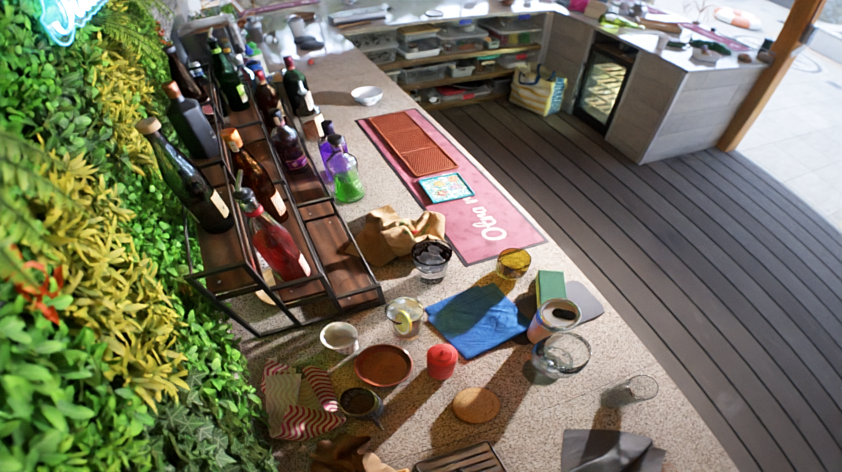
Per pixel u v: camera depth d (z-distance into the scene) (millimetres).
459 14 2463
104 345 401
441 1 2702
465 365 899
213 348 718
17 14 383
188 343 636
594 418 793
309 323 976
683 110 2254
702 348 1756
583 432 772
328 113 1621
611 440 753
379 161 1392
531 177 2607
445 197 1249
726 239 2196
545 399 832
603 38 2478
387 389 867
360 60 1970
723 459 688
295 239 979
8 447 218
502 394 847
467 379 876
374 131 1511
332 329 900
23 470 190
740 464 1335
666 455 715
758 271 2025
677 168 2642
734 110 2447
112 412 351
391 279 1067
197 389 633
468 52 2782
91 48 619
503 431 789
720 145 2768
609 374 860
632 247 2193
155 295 559
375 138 1479
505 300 1005
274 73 1597
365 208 1243
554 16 2646
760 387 1572
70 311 387
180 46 1949
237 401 760
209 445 511
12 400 225
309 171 1330
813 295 1881
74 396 350
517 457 748
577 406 815
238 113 1396
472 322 969
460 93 3162
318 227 1161
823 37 4433
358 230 1185
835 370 1562
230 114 1396
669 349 1774
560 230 2298
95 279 445
